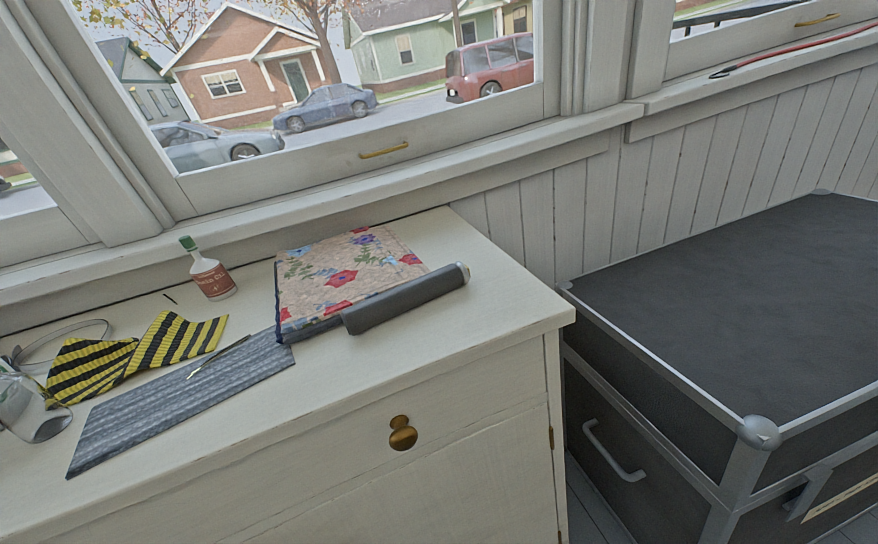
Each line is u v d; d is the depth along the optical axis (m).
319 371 0.374
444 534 0.544
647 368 0.522
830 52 0.766
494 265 0.484
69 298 0.588
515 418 0.466
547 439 0.514
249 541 0.408
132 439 0.345
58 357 0.419
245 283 0.590
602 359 0.624
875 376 0.427
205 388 0.385
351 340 0.407
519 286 0.431
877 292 0.527
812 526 0.664
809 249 0.631
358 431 0.384
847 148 1.040
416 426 0.411
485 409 0.438
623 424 0.640
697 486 0.517
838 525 0.736
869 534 0.740
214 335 0.467
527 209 0.802
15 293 0.512
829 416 0.413
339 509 0.435
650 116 0.771
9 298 0.513
